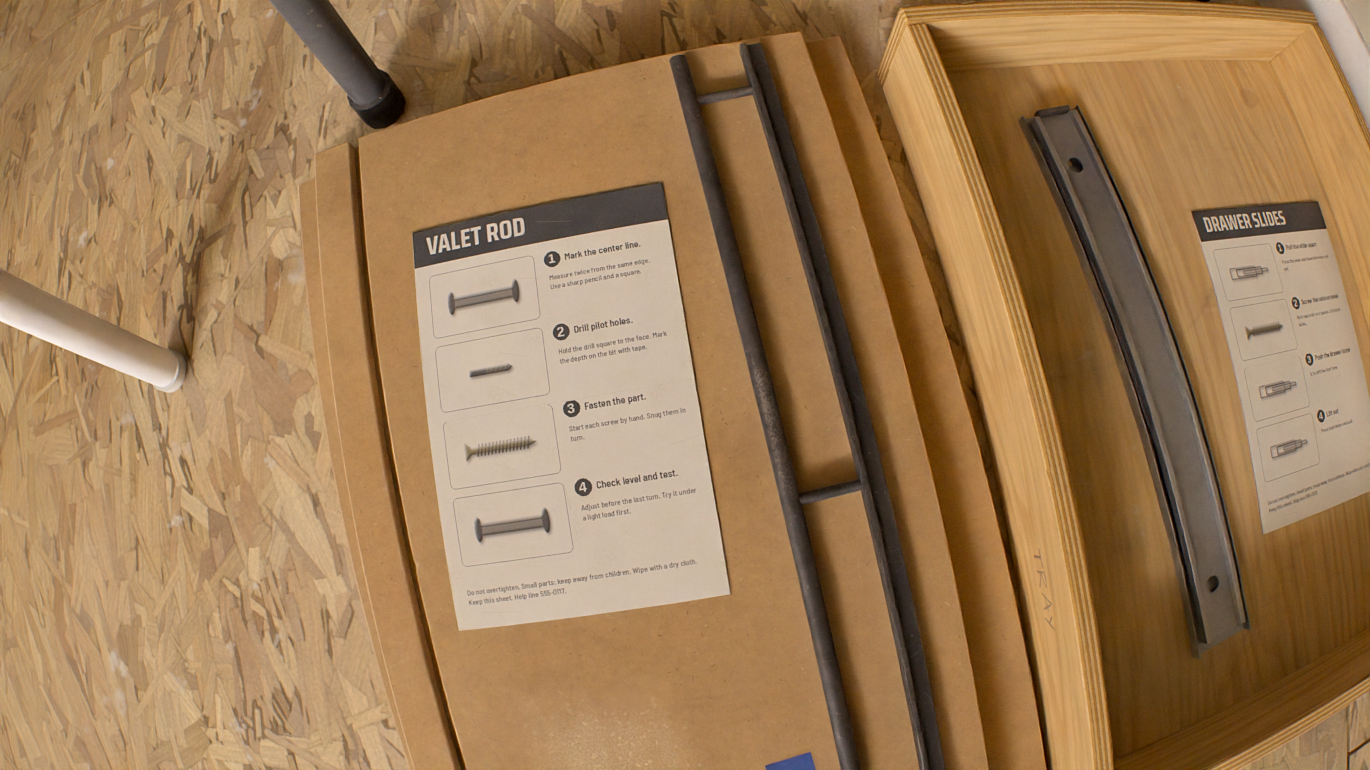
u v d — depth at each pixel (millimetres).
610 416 394
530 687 378
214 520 430
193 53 475
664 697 377
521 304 402
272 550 427
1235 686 393
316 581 424
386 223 411
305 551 426
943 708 373
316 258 429
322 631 420
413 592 391
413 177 414
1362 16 367
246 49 473
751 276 402
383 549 388
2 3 504
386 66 465
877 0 465
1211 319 422
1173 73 444
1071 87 443
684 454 391
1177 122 439
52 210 463
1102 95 442
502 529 388
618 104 416
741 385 396
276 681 417
